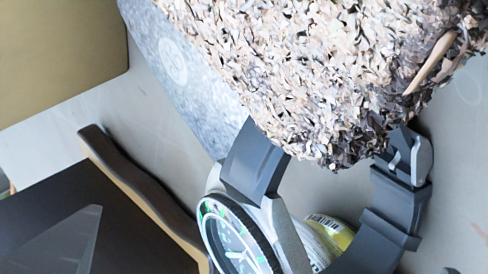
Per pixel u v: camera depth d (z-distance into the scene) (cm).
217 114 41.6
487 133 31.8
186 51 41.5
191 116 43.6
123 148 56.8
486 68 30.7
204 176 49.8
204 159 49.0
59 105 62.4
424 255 37.3
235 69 26.6
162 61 43.5
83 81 50.2
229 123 41.2
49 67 48.4
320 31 23.1
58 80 49.2
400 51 21.4
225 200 31.9
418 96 23.5
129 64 51.6
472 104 31.9
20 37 46.4
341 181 39.9
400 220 35.8
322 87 24.1
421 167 34.3
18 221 53.5
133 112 53.6
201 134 43.7
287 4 23.5
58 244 12.6
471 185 33.5
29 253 12.2
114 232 52.4
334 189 40.6
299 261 31.4
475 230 34.3
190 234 50.7
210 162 48.6
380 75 22.0
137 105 52.8
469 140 32.7
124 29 49.9
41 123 66.7
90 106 58.3
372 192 38.5
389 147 35.4
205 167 49.3
